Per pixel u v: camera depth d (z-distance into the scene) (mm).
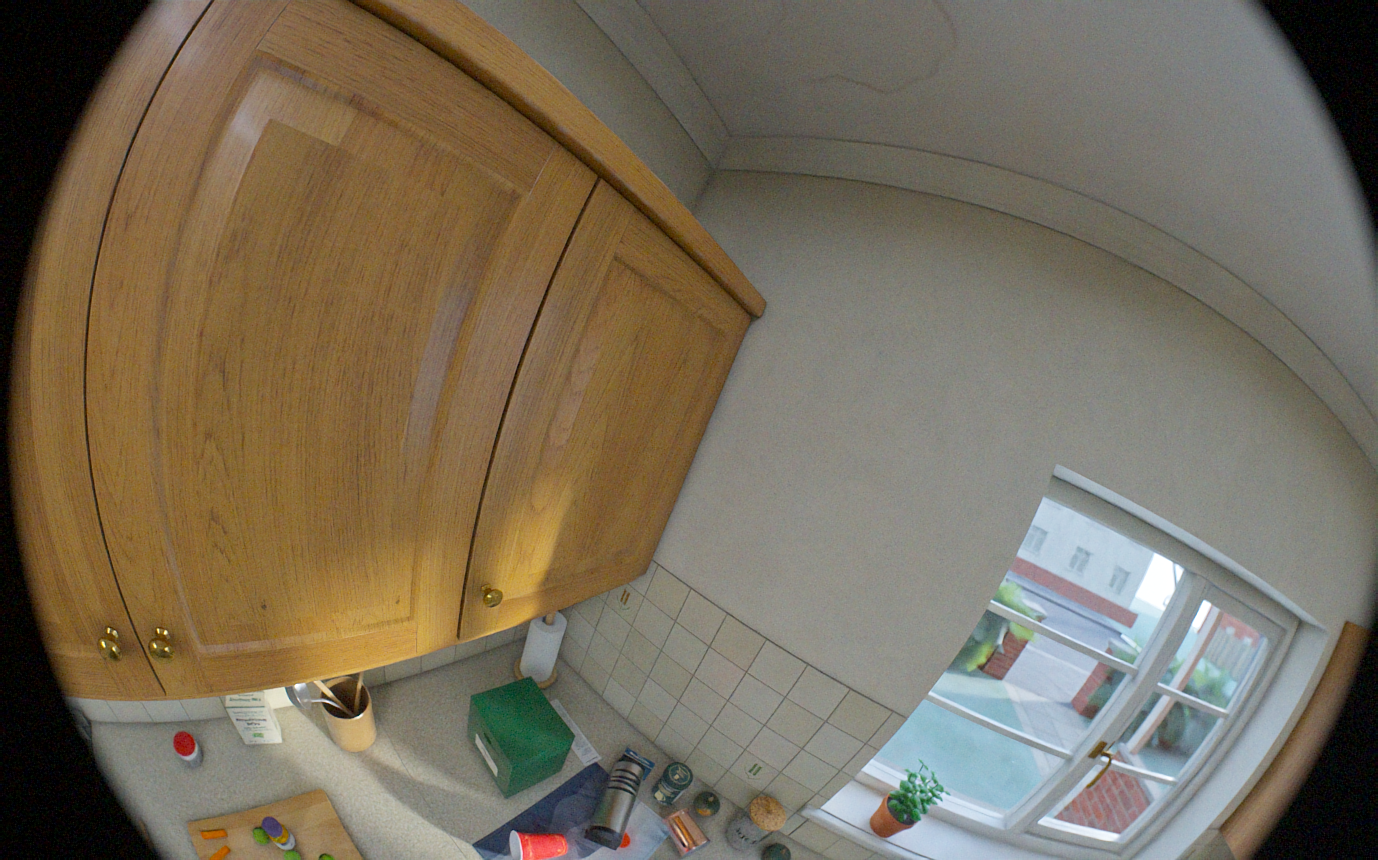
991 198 582
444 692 706
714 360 783
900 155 649
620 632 936
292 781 241
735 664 770
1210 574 343
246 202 116
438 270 282
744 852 560
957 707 665
